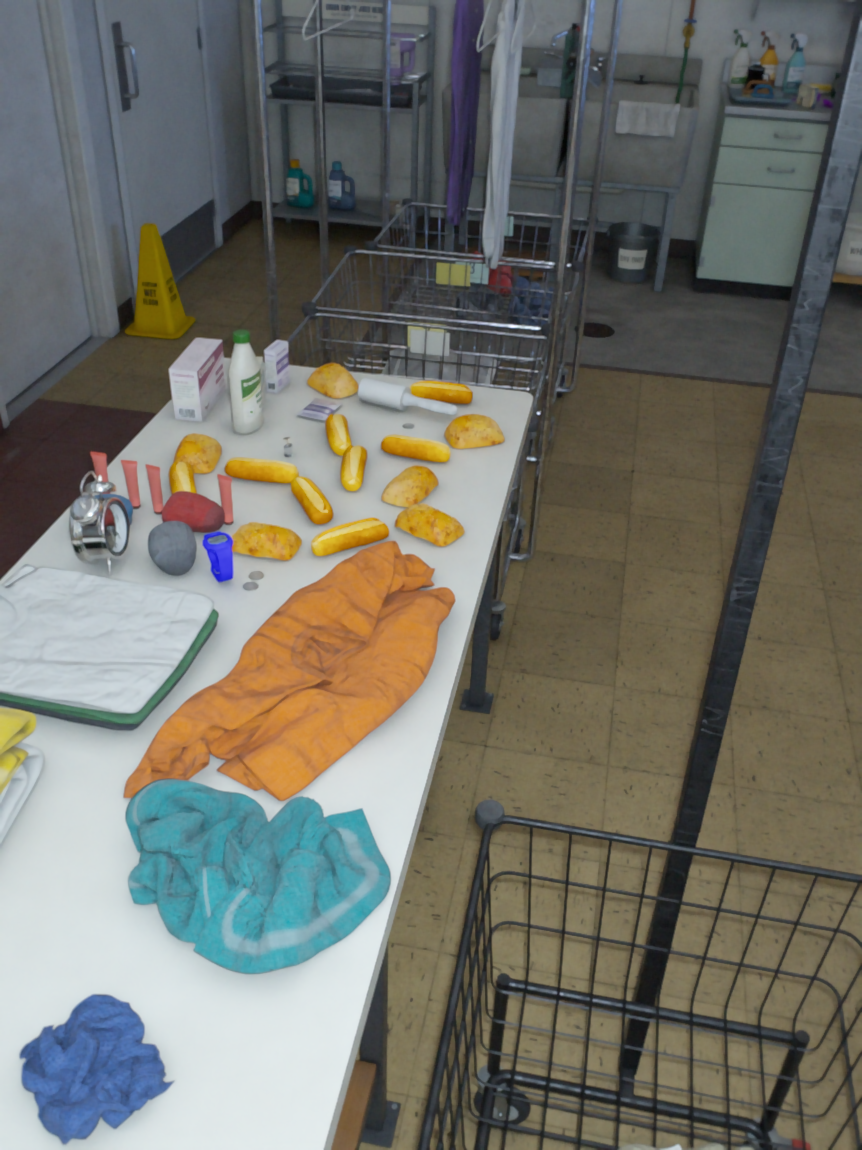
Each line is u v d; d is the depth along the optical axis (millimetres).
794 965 2134
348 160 5907
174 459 1973
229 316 4912
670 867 1490
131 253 4723
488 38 5423
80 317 4537
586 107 4928
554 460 3861
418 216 5827
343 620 1538
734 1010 2046
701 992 2076
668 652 2956
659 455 3920
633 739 2661
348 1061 1033
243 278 5341
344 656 1506
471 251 5709
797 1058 1525
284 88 5406
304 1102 997
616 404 4269
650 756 2613
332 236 5954
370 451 2065
